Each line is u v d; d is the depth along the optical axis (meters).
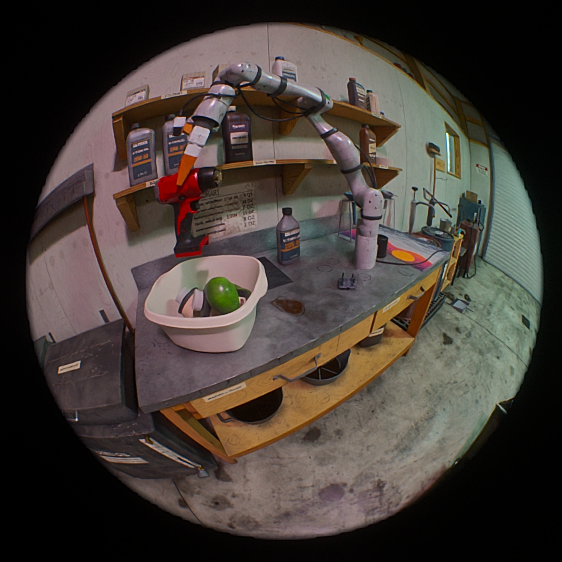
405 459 0.733
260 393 0.566
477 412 0.770
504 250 2.291
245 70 0.294
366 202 0.705
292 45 0.532
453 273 2.238
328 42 0.558
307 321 0.608
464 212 2.264
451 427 0.792
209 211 0.831
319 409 0.982
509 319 1.432
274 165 0.883
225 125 0.565
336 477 0.745
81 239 0.550
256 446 0.821
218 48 0.413
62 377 0.312
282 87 0.395
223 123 0.564
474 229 1.975
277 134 0.813
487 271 2.483
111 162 0.504
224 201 0.845
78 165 0.397
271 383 0.568
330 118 0.885
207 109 0.326
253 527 0.416
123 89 0.316
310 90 0.440
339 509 0.528
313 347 0.559
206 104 0.321
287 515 0.526
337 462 0.835
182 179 0.365
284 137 0.836
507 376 0.844
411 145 1.289
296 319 0.618
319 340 0.558
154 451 0.461
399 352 1.250
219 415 0.866
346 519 0.435
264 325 0.602
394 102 1.006
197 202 0.429
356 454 0.860
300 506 0.586
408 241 1.124
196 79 0.405
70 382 0.316
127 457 0.404
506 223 2.072
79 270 0.586
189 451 0.573
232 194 0.849
